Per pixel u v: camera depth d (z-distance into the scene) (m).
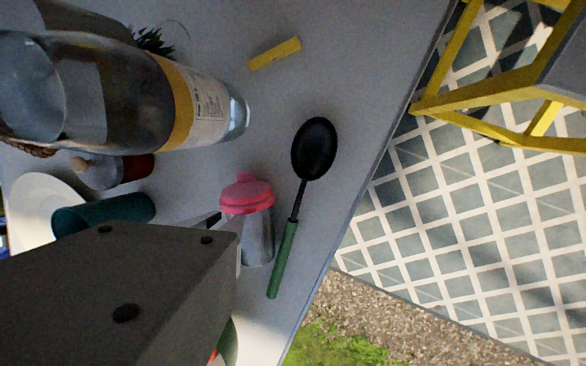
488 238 0.954
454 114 0.741
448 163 0.908
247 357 0.458
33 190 0.439
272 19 0.277
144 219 0.380
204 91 0.211
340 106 0.288
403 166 0.949
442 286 1.058
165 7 0.302
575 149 0.557
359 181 0.309
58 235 0.317
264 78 0.299
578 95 0.275
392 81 0.267
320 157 0.307
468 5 0.662
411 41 0.253
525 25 0.744
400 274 1.088
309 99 0.294
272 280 0.366
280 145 0.320
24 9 0.182
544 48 0.300
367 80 0.273
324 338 1.308
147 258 0.094
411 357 1.200
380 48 0.261
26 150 0.344
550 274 0.939
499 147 0.855
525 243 0.928
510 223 0.919
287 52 0.280
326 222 0.337
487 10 0.754
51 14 0.185
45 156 0.345
